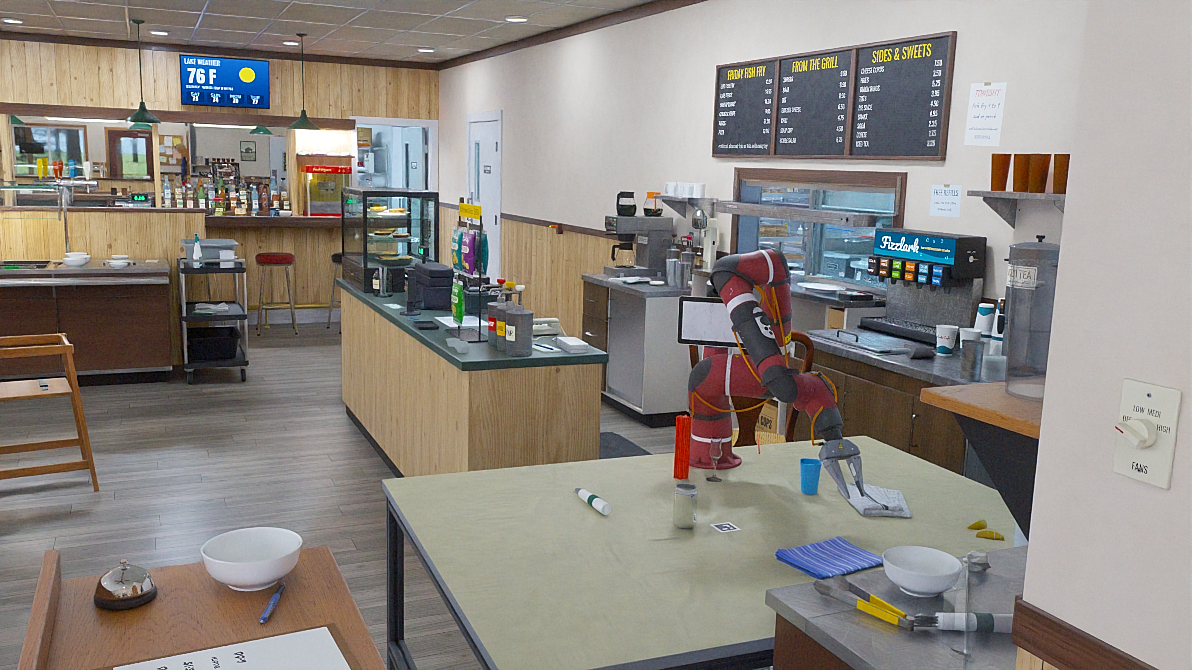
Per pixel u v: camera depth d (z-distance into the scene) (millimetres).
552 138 9452
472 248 4388
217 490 5148
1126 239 1189
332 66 12354
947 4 4800
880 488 3089
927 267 4639
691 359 4244
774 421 5789
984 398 1498
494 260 11185
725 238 6712
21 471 4894
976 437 1483
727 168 6653
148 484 5210
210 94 11707
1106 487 1228
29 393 4945
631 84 7893
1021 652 1360
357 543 4499
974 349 3931
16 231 7521
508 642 2074
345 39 10606
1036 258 4065
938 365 4250
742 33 6422
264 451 5841
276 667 1311
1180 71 1120
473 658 3497
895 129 5129
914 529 2804
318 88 12330
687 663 2063
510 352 4153
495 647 2051
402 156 13936
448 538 2630
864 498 2968
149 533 4549
